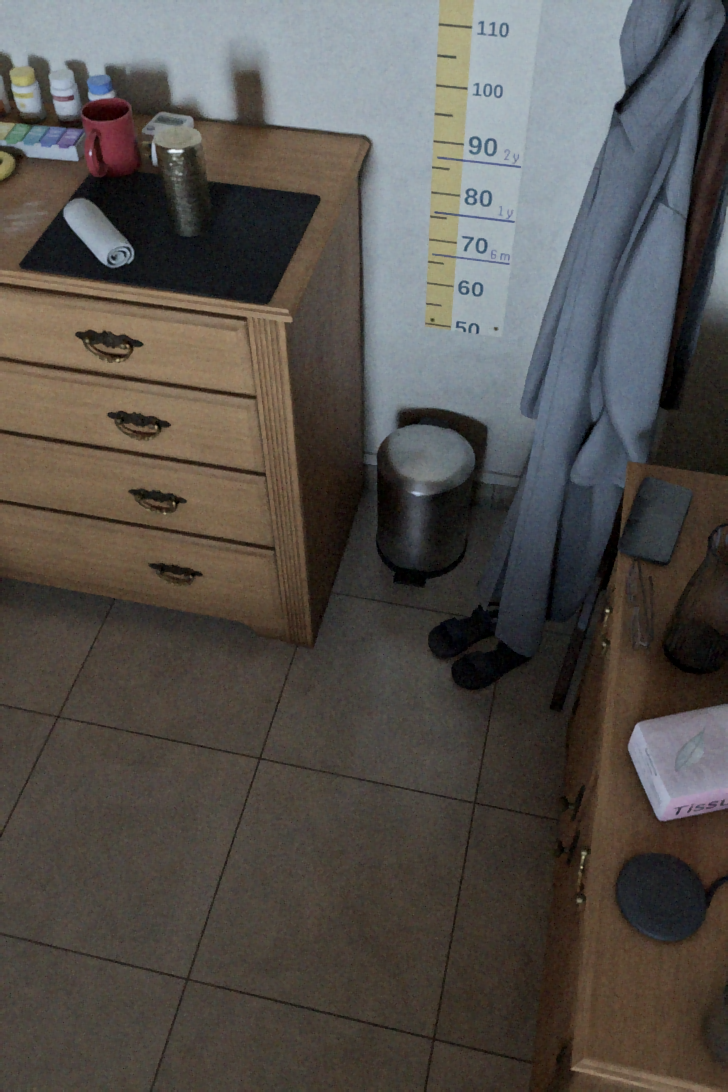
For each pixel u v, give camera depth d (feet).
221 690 6.896
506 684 6.911
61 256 5.064
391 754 6.580
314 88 5.698
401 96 5.620
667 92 4.012
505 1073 5.379
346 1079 5.366
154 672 6.991
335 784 6.448
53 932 5.866
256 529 6.193
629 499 4.733
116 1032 5.521
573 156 5.660
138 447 5.854
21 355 5.492
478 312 6.593
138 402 5.564
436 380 7.132
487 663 6.839
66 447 6.033
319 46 5.510
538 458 5.456
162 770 6.518
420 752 6.588
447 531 7.146
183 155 4.829
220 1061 5.425
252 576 6.582
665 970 3.373
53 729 6.713
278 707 6.808
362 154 5.721
